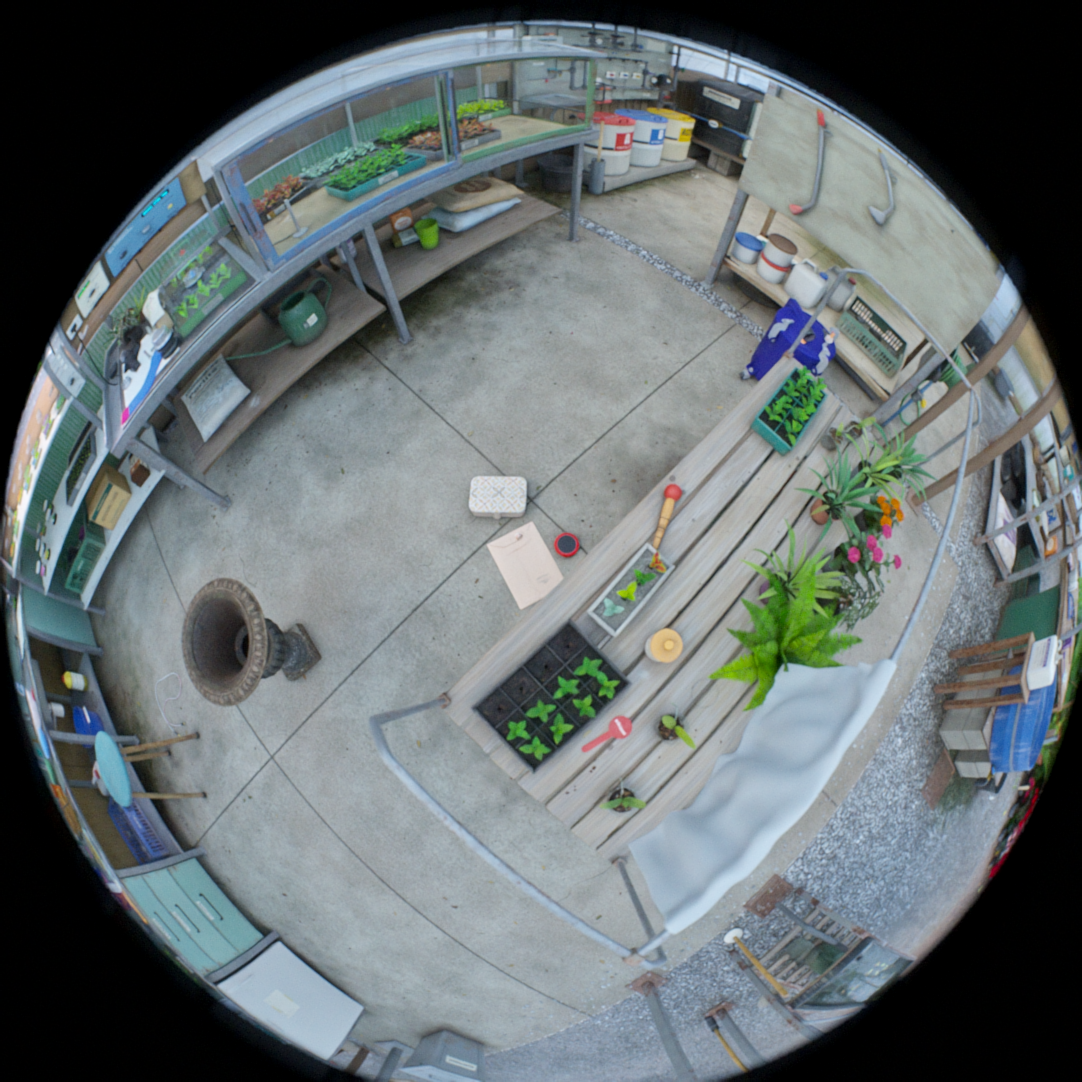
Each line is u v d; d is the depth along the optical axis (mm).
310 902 1270
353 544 1627
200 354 982
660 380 1810
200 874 1095
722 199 2273
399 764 479
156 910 551
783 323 1428
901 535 1672
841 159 691
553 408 1766
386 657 1534
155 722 1415
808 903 1279
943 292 840
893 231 831
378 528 1642
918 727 1454
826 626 815
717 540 1073
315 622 1556
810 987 663
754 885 1321
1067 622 707
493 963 1240
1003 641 1099
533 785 937
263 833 1339
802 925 1020
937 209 437
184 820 1304
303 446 1726
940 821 1308
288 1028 462
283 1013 587
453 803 1417
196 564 1599
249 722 1454
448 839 1383
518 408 1764
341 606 1572
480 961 1241
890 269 1020
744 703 981
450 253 1730
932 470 1770
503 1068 971
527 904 1322
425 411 1760
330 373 1816
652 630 1021
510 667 998
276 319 1607
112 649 1480
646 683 993
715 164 2356
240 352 1613
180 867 1001
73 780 775
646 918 596
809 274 1525
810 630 837
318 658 1505
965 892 988
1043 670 675
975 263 486
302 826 1364
